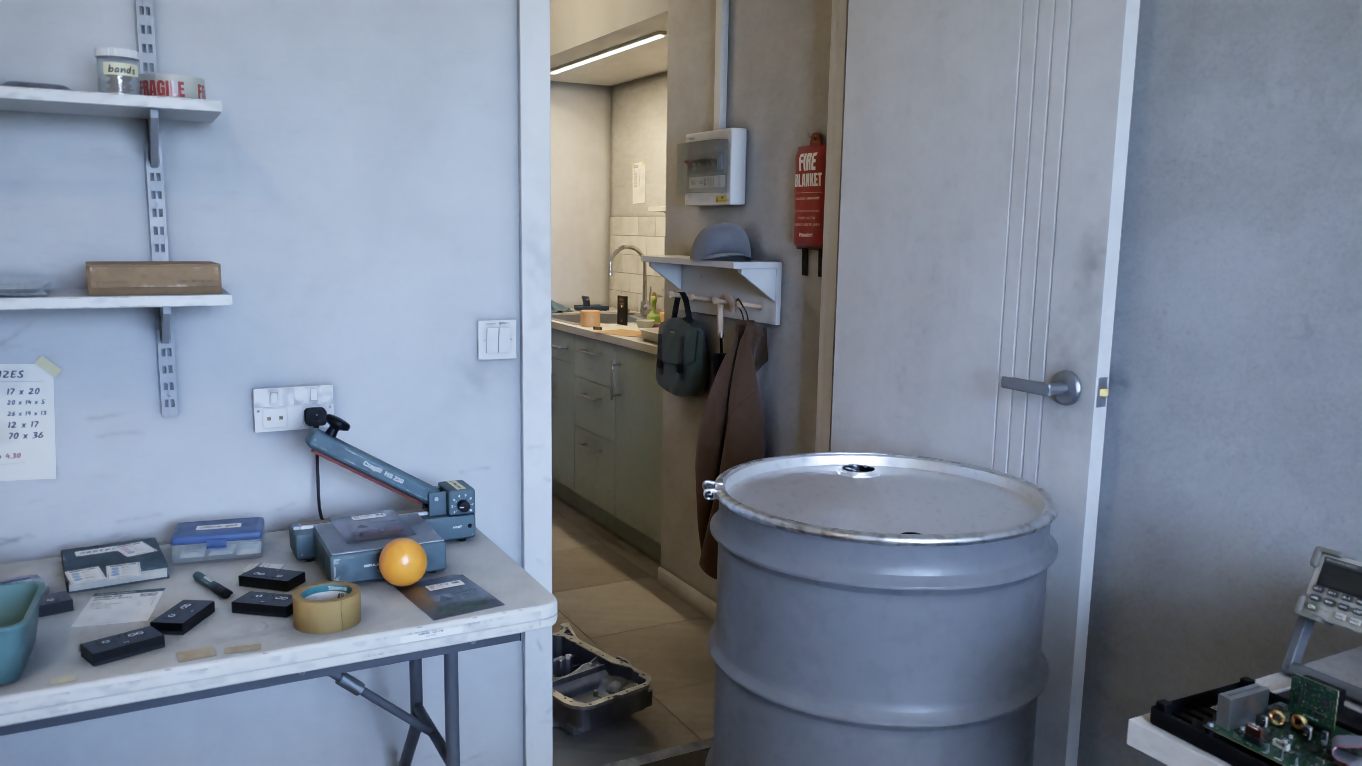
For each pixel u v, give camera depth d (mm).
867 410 2521
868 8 2427
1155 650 1983
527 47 2121
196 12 1843
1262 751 1178
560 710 2680
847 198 2541
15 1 1715
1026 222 2040
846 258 2559
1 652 1308
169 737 2001
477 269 2158
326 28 1950
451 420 2179
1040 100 1990
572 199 5512
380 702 1839
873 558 1631
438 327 2136
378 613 1592
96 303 1633
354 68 1984
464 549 1912
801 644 1702
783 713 1739
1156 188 1921
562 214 5497
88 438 1860
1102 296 1890
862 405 2538
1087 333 1925
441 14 2047
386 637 1520
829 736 1698
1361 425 1623
